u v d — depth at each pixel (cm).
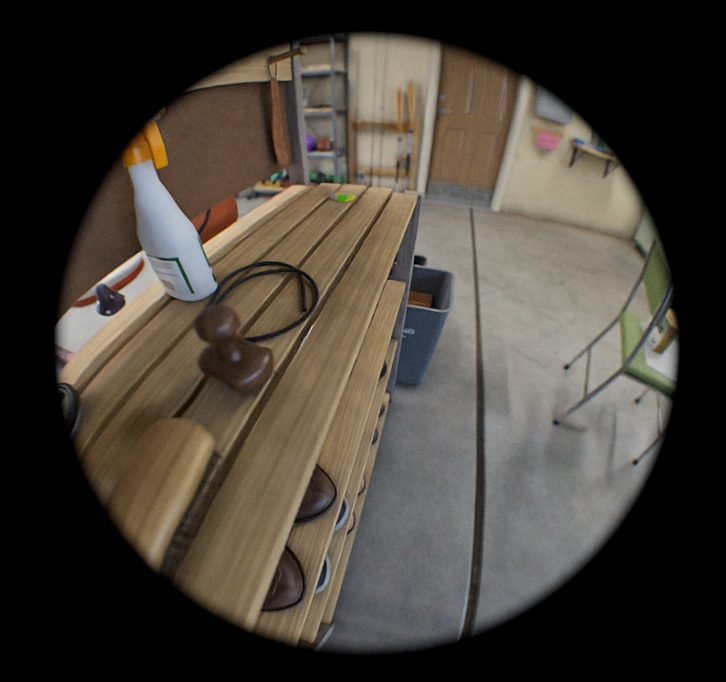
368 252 41.4
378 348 60.1
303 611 28.9
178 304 32.3
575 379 136.0
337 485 40.3
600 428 115.7
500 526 89.9
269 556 15.2
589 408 123.4
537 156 252.4
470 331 160.5
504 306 178.1
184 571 14.0
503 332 160.4
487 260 220.9
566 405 125.0
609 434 113.2
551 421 119.1
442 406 125.0
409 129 265.2
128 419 21.1
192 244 28.4
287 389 23.9
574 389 131.5
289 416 22.0
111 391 23.1
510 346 152.4
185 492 14.3
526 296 186.9
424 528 90.3
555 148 235.6
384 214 52.3
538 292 190.9
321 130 289.4
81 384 23.4
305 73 217.3
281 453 19.9
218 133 38.7
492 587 76.3
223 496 17.5
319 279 36.1
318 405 22.8
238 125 42.2
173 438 16.1
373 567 81.9
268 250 42.5
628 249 259.4
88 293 57.2
